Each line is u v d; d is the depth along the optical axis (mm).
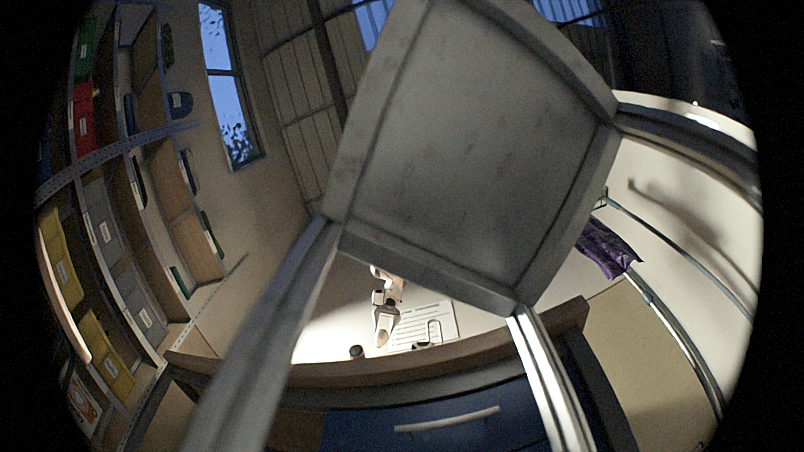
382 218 342
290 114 3107
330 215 301
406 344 1299
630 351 653
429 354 409
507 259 364
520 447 236
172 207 1122
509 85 262
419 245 357
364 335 1457
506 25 219
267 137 2808
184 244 1235
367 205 335
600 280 1096
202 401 79
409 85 271
